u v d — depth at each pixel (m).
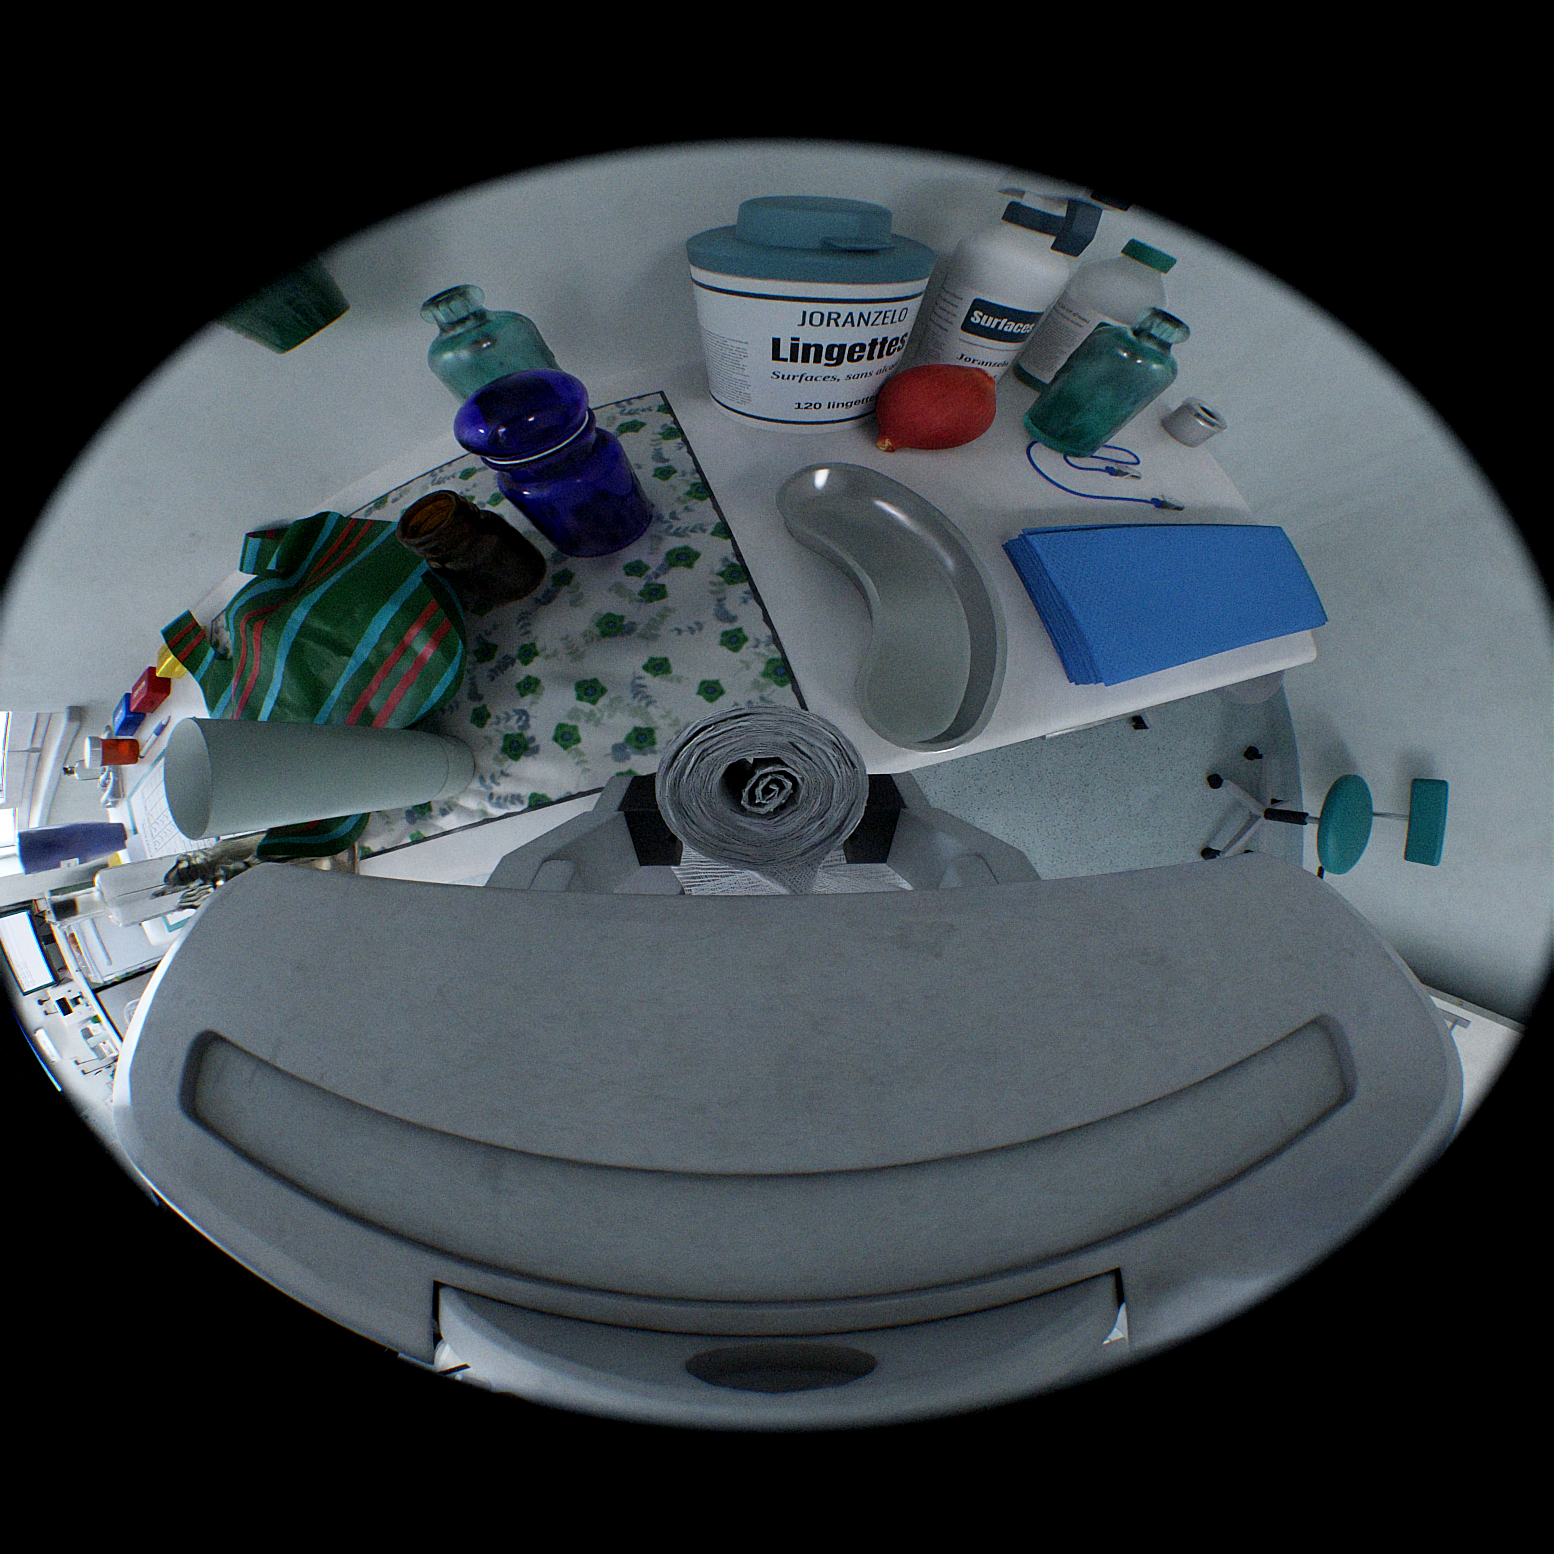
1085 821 1.147
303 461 0.157
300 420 0.115
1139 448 0.224
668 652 0.237
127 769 0.231
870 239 0.054
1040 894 0.053
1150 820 1.151
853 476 0.204
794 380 0.165
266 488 0.157
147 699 0.202
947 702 0.239
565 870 0.067
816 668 0.240
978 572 0.205
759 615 0.236
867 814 0.087
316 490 0.198
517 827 0.245
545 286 0.095
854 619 0.238
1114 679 0.209
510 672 0.237
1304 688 0.939
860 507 0.229
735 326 0.122
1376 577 0.470
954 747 0.211
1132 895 0.051
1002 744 0.251
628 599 0.234
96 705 0.179
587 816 0.082
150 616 0.171
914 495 0.199
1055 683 0.242
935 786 1.133
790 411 0.197
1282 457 0.299
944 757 0.249
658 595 0.234
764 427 0.219
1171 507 0.225
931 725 0.240
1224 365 0.138
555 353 0.170
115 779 0.212
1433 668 0.395
